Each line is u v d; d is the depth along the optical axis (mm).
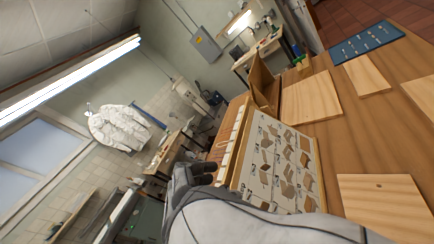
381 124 476
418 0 1668
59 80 1313
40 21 1359
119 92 2307
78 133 1887
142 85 2606
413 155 383
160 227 1722
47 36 1525
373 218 351
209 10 2136
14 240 1331
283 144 523
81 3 1562
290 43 2126
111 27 2283
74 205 1528
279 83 1103
